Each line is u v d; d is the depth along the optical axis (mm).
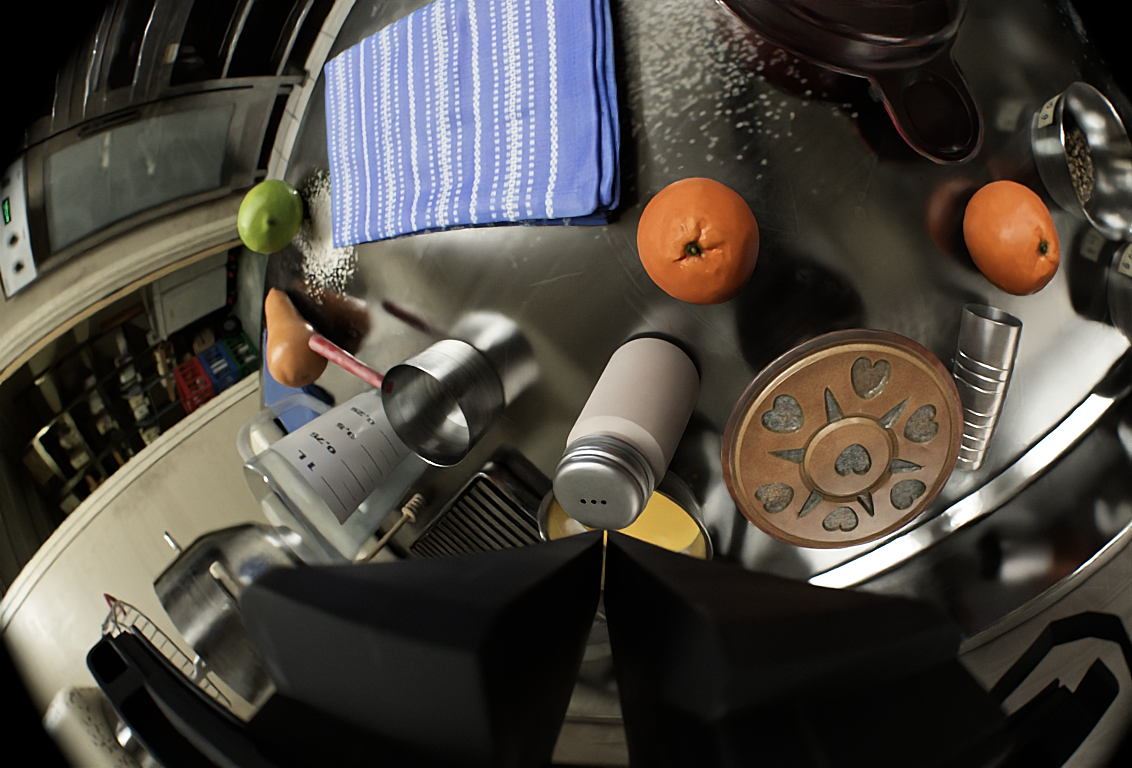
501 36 146
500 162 188
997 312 129
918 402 110
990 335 118
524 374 270
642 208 190
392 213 222
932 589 179
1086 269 83
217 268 1618
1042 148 65
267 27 709
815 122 134
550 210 184
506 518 324
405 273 263
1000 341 114
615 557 75
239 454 884
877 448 125
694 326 213
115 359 1359
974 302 139
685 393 196
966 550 172
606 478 142
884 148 126
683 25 128
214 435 842
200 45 533
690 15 123
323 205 256
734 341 209
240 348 2064
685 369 207
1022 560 124
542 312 242
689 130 160
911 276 151
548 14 132
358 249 267
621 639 65
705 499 270
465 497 331
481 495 321
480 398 257
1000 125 82
